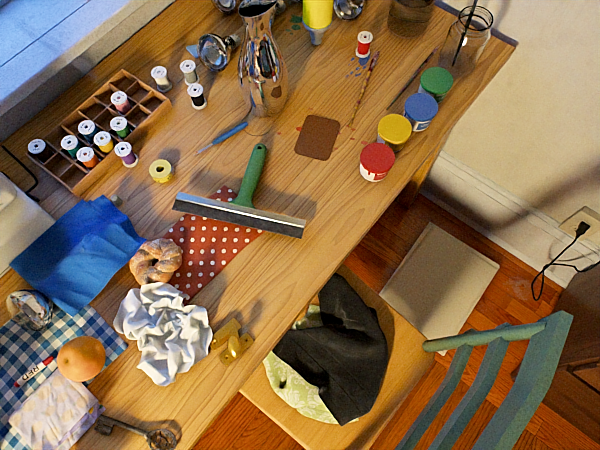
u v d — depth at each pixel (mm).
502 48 1009
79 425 723
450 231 1641
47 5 946
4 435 722
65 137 877
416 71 979
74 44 890
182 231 850
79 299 786
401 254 1610
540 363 603
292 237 844
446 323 1485
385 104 956
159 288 791
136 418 729
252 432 1397
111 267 787
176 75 994
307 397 985
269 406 1004
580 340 1102
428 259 1569
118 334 780
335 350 1025
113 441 717
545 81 1057
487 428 622
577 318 1208
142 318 779
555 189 1287
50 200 881
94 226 846
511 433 563
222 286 810
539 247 1499
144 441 716
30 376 747
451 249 1582
